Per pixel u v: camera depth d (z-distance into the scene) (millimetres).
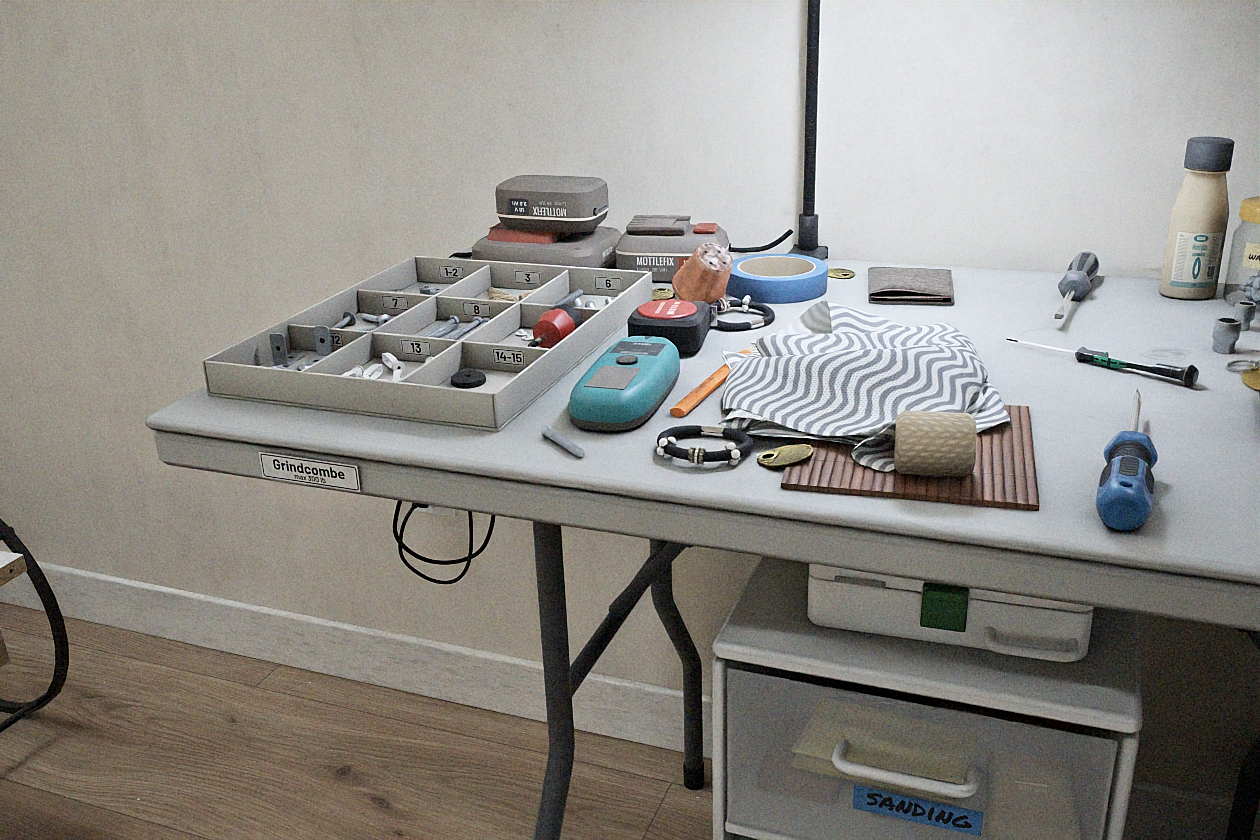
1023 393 914
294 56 1484
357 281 1580
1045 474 781
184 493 1859
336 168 1524
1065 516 725
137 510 1915
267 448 907
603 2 1311
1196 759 1394
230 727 1759
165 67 1563
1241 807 1309
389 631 1807
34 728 1774
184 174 1619
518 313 1096
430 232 1508
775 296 1151
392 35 1422
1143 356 980
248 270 1641
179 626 1965
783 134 1294
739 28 1267
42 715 1803
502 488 833
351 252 1565
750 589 1003
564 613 1059
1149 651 1365
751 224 1346
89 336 1805
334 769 1661
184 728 1761
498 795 1598
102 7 1563
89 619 2047
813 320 1065
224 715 1787
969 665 889
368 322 1139
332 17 1443
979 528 715
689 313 1021
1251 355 973
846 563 754
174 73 1561
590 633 1662
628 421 868
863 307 1133
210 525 1864
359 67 1455
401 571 1750
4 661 1308
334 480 885
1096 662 886
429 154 1466
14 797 1629
